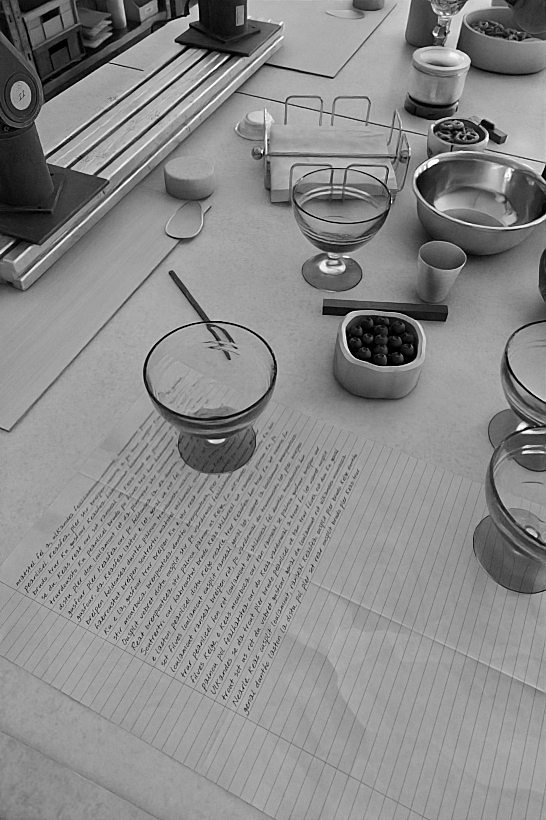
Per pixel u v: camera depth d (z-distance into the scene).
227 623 0.440
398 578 0.464
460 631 0.440
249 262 0.706
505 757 0.389
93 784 0.370
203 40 0.990
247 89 0.992
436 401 0.578
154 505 0.500
